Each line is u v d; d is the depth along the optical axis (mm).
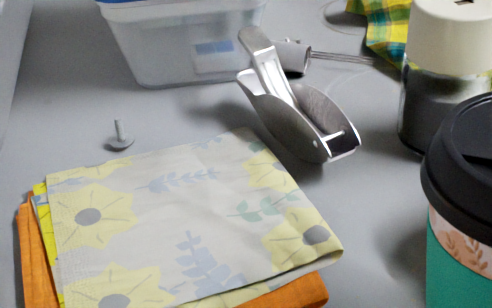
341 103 551
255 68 503
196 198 447
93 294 387
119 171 480
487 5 432
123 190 458
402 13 635
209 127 533
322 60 606
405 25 637
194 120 542
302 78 584
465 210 267
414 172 479
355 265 413
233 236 418
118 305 378
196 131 530
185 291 383
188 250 411
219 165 475
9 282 415
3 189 485
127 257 409
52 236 428
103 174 478
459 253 284
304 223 414
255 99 516
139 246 416
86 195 456
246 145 493
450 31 425
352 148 463
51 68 617
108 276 398
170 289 386
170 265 402
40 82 598
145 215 437
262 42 506
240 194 448
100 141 525
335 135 462
